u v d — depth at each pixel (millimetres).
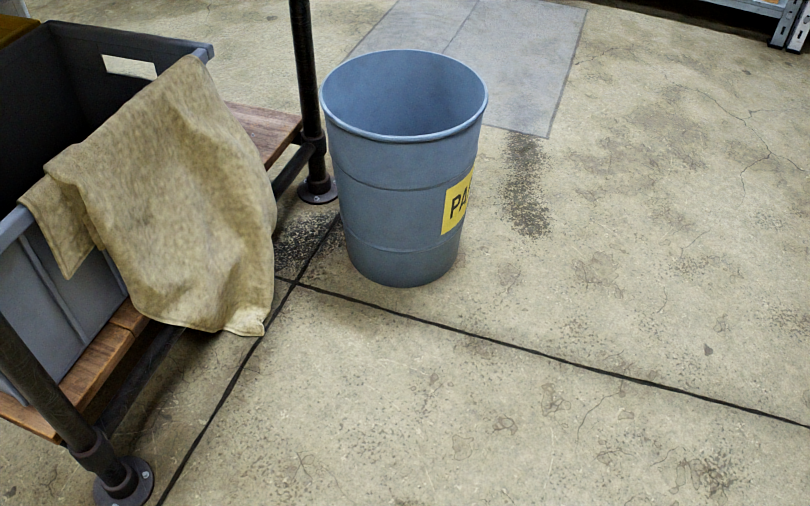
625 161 1312
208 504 788
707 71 1607
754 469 834
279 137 1073
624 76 1561
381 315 1014
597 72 1568
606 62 1608
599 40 1695
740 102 1506
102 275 755
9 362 540
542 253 1118
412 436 869
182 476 813
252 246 943
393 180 857
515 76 1536
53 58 912
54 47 907
